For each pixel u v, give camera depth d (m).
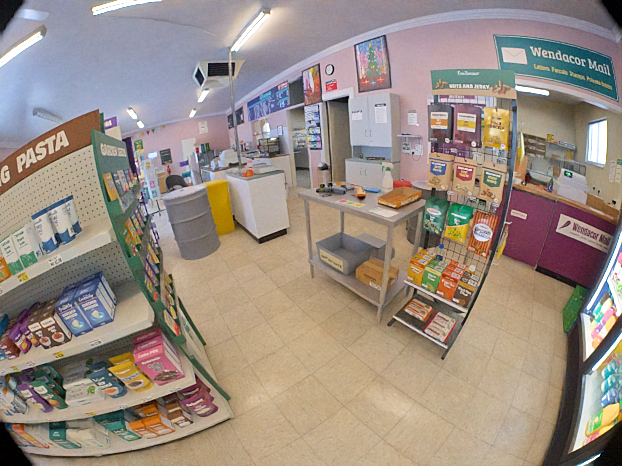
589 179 1.292
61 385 0.281
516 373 0.718
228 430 0.741
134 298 0.585
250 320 1.567
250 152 6.331
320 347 1.307
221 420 0.718
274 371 1.142
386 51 2.331
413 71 2.212
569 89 0.663
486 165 0.740
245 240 2.911
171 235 3.298
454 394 0.795
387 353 1.192
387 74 2.521
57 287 0.426
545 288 1.238
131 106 3.567
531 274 1.488
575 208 0.960
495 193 0.732
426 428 0.663
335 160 4.525
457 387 0.830
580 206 0.892
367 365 1.133
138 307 0.545
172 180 4.638
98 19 0.534
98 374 0.382
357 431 0.741
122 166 0.640
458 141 0.808
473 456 0.393
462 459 0.408
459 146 2.160
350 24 2.110
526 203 1.480
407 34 1.966
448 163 0.899
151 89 3.124
